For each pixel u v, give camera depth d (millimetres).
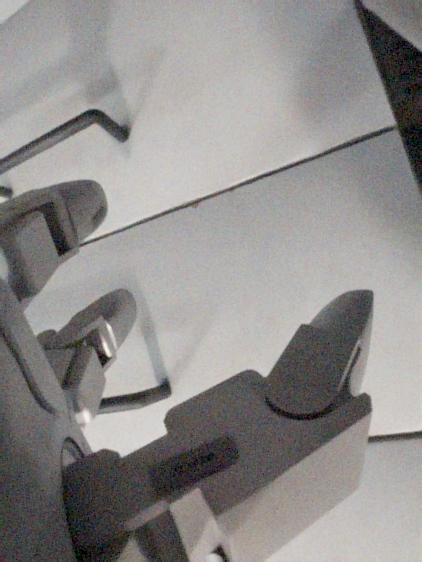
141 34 272
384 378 184
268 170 222
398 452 178
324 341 81
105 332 160
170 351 235
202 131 242
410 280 184
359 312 90
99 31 291
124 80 274
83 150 284
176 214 244
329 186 205
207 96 243
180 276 238
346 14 211
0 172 272
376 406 184
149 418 236
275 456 58
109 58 283
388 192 192
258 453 59
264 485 54
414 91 484
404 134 492
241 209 225
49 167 297
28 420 55
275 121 222
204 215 235
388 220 191
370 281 192
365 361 87
